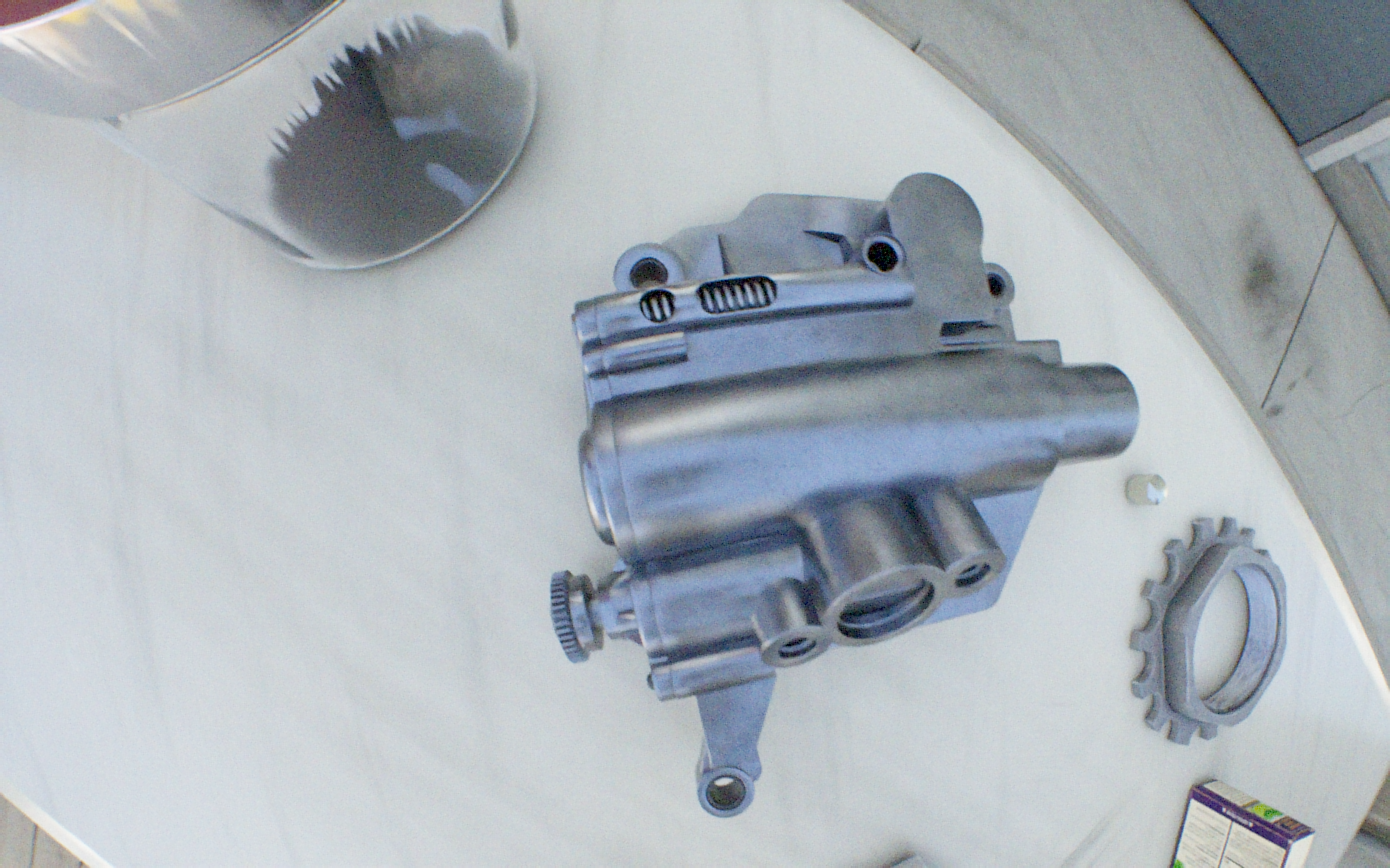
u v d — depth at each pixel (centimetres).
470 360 17.4
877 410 14.5
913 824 23.9
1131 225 85.4
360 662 18.2
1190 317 74.6
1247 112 85.8
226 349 15.1
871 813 23.3
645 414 13.8
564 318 17.9
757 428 14.0
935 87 18.9
